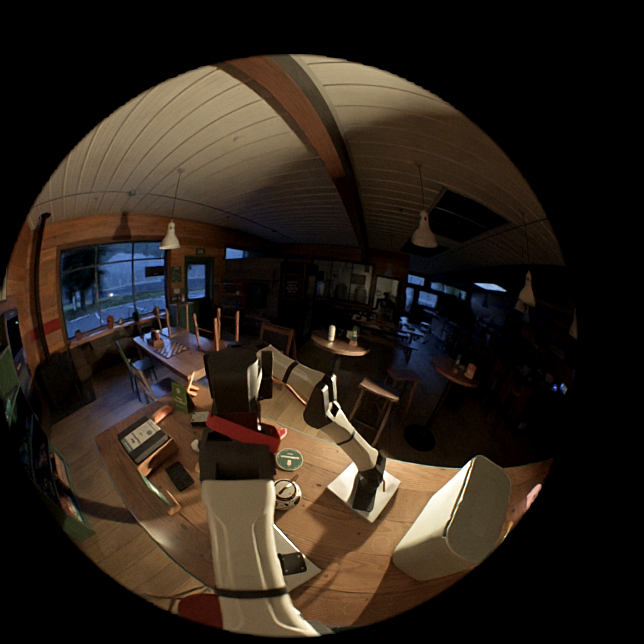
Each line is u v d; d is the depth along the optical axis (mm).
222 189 2090
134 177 962
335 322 7094
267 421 750
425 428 1635
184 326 3830
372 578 125
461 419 1861
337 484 457
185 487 393
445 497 230
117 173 673
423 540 140
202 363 1758
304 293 3854
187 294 4108
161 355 1800
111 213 1552
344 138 807
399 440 1737
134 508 243
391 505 360
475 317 6153
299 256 7140
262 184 2027
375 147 826
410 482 426
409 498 365
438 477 404
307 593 113
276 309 4589
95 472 728
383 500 374
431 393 2637
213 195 2245
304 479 494
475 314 6158
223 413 169
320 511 380
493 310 4415
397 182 1326
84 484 505
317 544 273
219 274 4930
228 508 94
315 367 3443
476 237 1508
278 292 4124
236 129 733
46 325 958
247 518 88
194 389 877
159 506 296
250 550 63
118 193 1105
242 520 86
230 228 4643
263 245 6434
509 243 862
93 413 1396
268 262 4254
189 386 824
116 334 2573
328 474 512
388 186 1512
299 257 7155
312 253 6854
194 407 767
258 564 53
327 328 6135
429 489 370
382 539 250
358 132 676
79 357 1787
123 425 537
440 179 840
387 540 242
